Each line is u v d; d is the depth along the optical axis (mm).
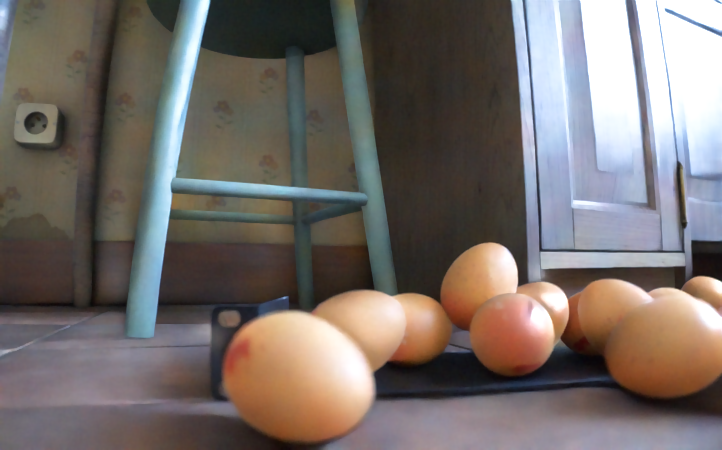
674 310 176
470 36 587
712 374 167
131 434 150
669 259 569
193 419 171
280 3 575
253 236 827
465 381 223
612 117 551
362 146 520
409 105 762
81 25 738
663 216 571
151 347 341
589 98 539
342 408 136
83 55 737
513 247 501
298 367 137
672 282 594
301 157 709
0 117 681
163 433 153
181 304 766
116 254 730
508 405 191
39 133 682
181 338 383
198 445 144
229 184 440
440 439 153
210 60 820
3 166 679
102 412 172
